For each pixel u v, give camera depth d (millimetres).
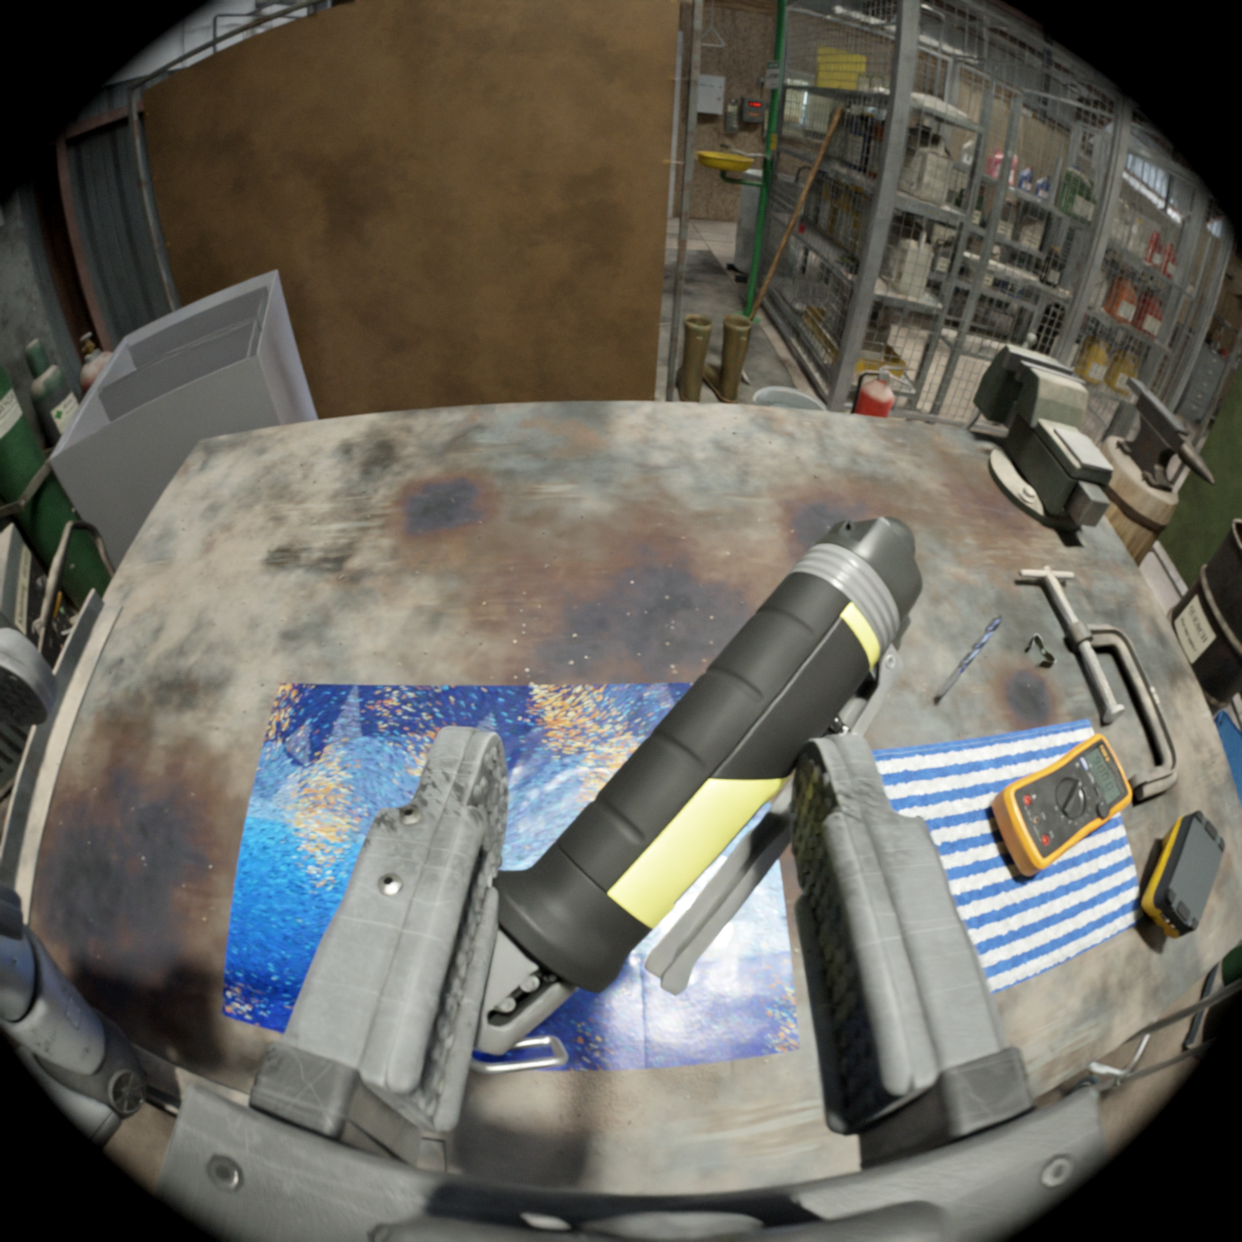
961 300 3271
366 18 791
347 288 1518
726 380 2340
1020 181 2284
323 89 956
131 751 435
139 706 468
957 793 436
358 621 545
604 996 347
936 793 437
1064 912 353
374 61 922
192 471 714
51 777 394
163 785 418
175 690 483
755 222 3139
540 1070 311
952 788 439
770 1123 281
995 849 400
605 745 471
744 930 377
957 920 63
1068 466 599
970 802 429
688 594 574
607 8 866
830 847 81
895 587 122
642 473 691
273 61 819
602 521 636
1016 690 506
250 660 511
